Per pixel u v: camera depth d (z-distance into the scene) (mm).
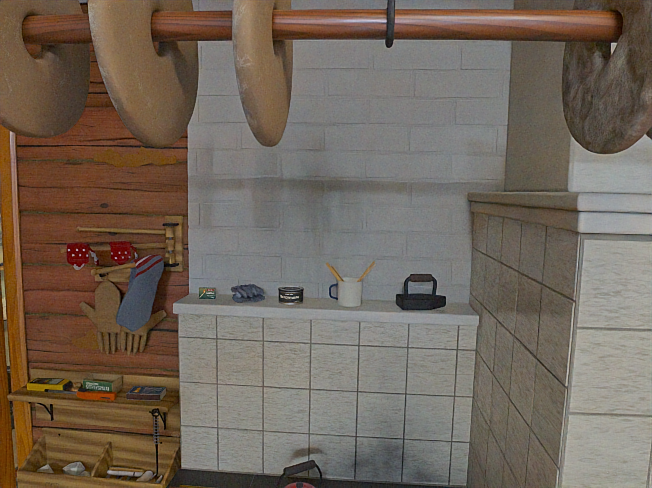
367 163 1597
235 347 1549
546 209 911
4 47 491
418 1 1528
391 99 1572
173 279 1697
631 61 450
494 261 1315
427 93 1557
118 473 1709
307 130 1601
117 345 1688
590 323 802
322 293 1657
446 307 1546
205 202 1658
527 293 1040
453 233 1603
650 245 780
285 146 1613
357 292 1525
